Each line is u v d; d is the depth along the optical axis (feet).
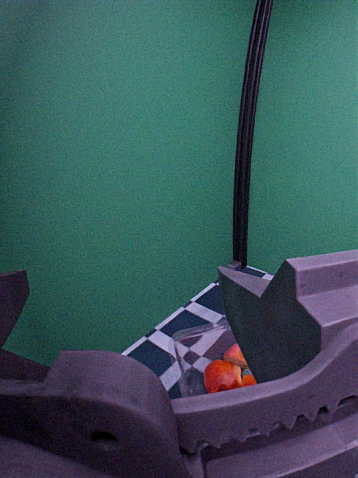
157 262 1.414
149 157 1.279
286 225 2.219
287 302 0.171
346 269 0.176
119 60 0.968
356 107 1.947
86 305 0.908
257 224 2.280
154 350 1.217
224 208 2.076
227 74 1.795
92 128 0.910
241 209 2.176
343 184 2.059
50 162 0.729
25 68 0.550
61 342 0.733
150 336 1.304
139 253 1.270
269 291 0.194
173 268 1.559
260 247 2.315
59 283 0.772
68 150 0.808
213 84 1.679
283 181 2.159
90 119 0.892
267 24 1.955
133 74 1.067
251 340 0.234
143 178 1.258
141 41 1.056
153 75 1.190
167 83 1.298
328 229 2.145
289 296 0.167
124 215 1.154
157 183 1.364
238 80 1.937
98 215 0.995
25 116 0.593
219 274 0.329
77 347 0.816
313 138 2.050
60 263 0.786
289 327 0.169
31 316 0.609
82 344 0.849
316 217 2.149
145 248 1.314
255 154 2.175
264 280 0.270
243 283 0.255
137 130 1.169
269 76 2.045
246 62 1.963
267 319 0.199
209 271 1.963
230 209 2.162
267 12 1.927
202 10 1.388
